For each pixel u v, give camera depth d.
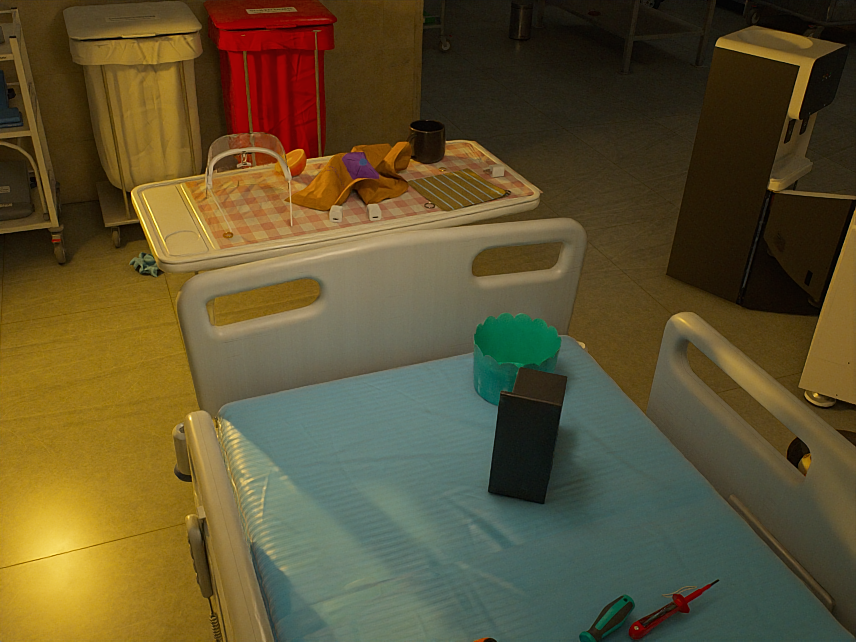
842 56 2.988
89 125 3.793
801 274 3.228
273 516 1.514
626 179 4.394
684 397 1.732
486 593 1.384
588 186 4.304
